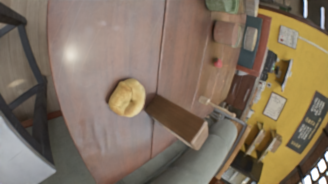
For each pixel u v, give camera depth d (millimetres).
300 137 1411
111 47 121
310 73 1153
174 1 150
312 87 1162
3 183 69
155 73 185
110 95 145
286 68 1512
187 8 174
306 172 1079
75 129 124
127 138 198
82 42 97
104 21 103
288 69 1358
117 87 140
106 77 132
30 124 434
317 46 902
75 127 123
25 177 123
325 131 894
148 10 131
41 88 415
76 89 111
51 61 82
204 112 444
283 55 1497
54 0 60
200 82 313
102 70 125
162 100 195
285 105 1647
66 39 85
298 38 1177
